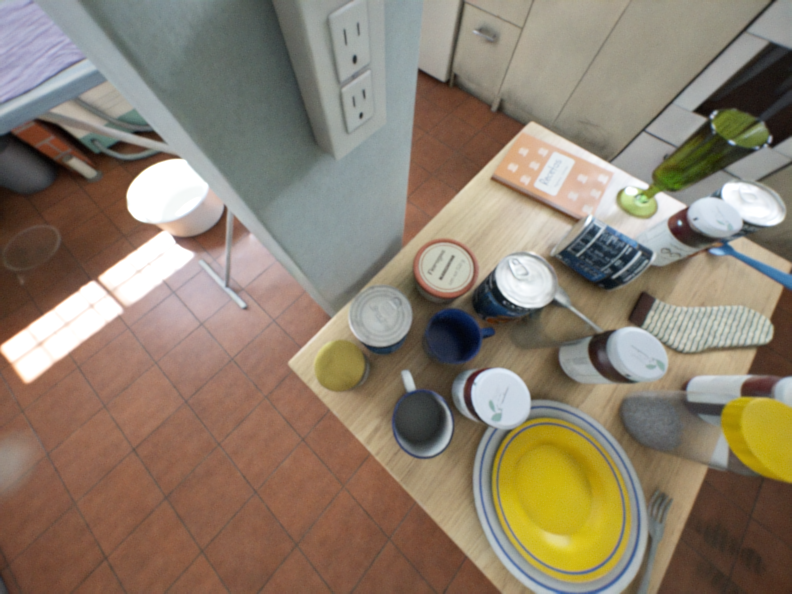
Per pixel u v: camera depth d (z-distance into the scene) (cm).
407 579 89.0
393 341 32.1
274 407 107.4
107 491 97.5
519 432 36.5
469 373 34.0
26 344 116.2
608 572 31.8
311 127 22.4
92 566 90.1
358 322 33.0
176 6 12.4
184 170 135.3
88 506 95.9
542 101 143.6
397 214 48.9
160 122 21.8
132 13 11.6
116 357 114.3
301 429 104.7
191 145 18.7
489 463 35.7
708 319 43.8
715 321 43.7
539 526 34.0
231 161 19.1
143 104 20.9
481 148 156.8
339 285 49.9
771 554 91.6
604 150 140.3
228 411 106.9
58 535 93.0
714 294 46.0
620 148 134.9
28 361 113.7
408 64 26.2
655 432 38.0
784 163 103.6
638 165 135.6
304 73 17.5
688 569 90.1
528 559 31.8
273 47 16.5
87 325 119.2
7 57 46.3
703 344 42.4
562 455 36.8
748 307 45.2
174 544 92.2
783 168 105.2
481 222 51.2
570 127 143.4
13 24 49.7
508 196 53.3
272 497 96.9
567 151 57.6
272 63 17.0
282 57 17.2
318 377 31.1
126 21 11.6
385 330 32.7
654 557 32.9
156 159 153.4
